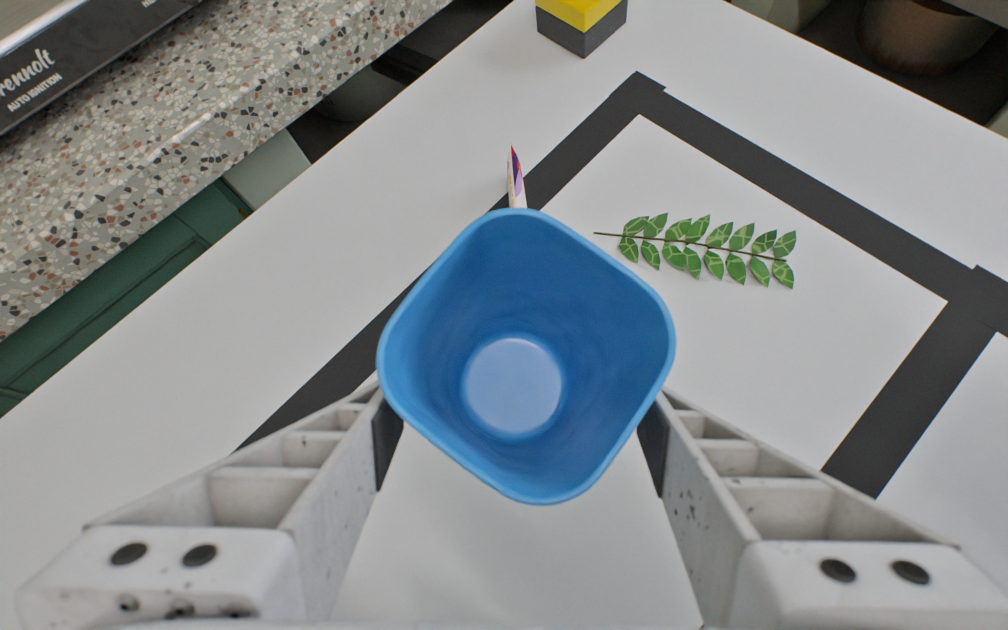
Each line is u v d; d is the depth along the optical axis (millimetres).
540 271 168
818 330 417
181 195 581
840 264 436
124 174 529
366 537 395
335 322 467
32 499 435
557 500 124
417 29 1054
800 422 392
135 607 70
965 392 387
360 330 461
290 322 472
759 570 76
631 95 527
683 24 557
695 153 493
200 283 498
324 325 467
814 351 411
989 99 1226
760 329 422
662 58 542
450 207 500
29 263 516
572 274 157
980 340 400
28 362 613
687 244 456
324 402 439
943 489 365
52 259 529
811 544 80
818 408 394
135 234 573
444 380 197
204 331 478
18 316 541
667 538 372
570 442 169
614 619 357
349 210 512
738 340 421
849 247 441
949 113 480
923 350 402
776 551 78
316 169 536
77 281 561
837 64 515
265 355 462
